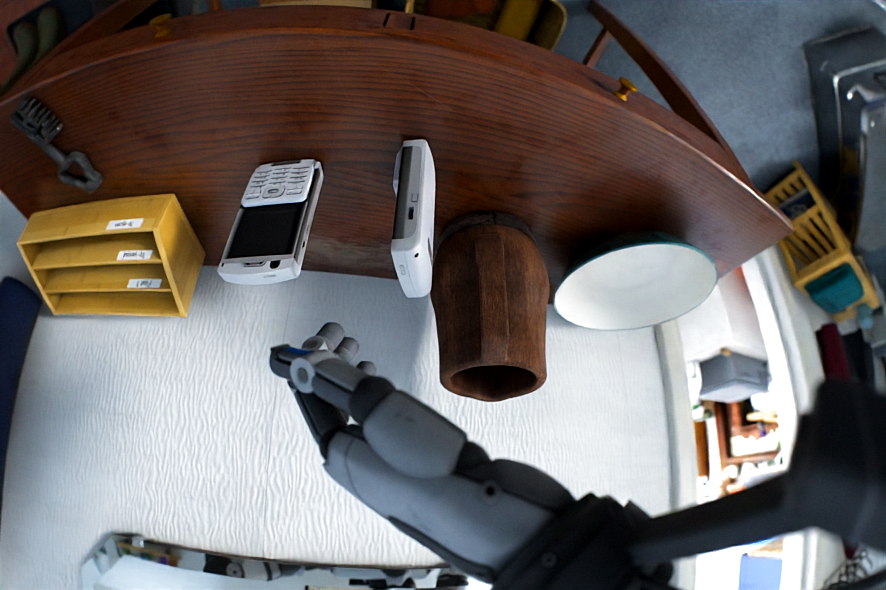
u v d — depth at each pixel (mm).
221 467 383
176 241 320
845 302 688
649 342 565
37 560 281
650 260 374
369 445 116
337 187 312
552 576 77
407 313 480
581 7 502
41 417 332
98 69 128
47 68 133
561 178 284
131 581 307
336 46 169
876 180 325
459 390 376
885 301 998
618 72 668
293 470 401
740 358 1225
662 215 303
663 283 412
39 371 345
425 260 237
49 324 363
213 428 392
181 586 322
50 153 175
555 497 97
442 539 100
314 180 266
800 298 858
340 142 257
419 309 485
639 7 446
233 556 360
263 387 417
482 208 337
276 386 421
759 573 858
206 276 436
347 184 308
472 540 94
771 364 863
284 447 405
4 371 276
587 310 477
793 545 673
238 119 220
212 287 434
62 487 321
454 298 327
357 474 114
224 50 155
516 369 380
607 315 481
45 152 170
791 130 575
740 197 243
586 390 508
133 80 153
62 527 307
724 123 696
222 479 380
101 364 374
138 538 325
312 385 126
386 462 111
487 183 302
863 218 473
